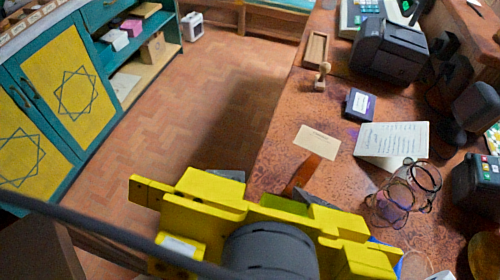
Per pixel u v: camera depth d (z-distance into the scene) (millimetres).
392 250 162
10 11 957
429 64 760
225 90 1957
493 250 387
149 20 1818
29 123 979
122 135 1656
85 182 1428
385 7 839
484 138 566
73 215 68
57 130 1142
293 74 674
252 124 1758
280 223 133
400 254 161
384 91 656
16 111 901
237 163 1564
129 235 69
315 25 854
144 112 1790
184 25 2204
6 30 784
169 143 1634
